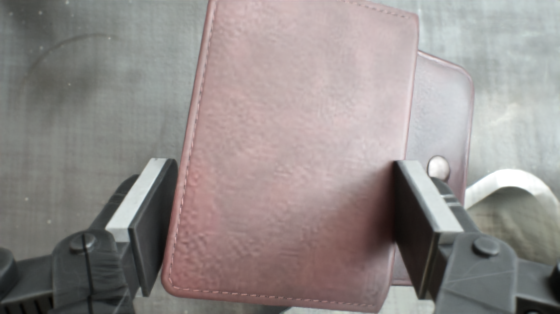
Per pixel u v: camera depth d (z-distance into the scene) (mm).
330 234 113
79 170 214
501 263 76
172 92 218
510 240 199
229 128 108
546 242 184
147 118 216
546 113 209
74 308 60
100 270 74
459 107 144
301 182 112
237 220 107
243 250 107
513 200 187
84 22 225
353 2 120
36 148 216
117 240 89
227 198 107
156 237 103
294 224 110
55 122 218
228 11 110
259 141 110
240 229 107
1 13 227
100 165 214
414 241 100
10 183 214
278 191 110
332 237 113
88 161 214
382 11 122
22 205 213
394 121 120
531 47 214
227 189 107
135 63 221
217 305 202
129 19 224
